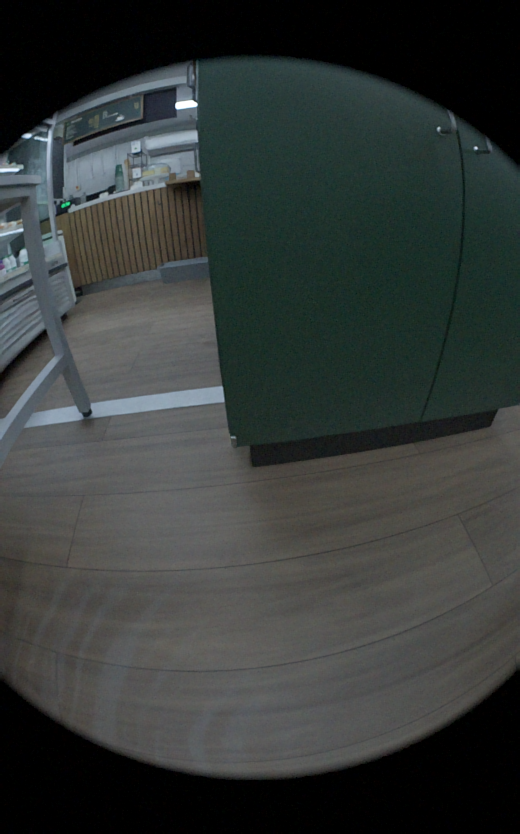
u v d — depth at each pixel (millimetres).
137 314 1534
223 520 520
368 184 268
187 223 2056
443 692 211
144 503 552
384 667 283
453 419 617
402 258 336
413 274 352
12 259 1272
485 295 374
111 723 198
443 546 430
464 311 394
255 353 411
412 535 460
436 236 313
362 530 484
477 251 323
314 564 442
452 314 398
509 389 527
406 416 529
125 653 314
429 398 509
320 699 258
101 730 178
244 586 418
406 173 253
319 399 476
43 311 570
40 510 524
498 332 424
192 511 537
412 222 301
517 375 503
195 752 179
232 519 521
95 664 287
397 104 169
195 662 315
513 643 223
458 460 587
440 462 590
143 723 214
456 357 453
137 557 457
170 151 3201
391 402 501
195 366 981
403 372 462
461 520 464
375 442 622
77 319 1651
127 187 2104
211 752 182
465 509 482
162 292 1903
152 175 1758
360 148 233
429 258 336
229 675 299
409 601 363
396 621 341
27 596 359
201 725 226
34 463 640
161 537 492
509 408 726
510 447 596
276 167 253
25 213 399
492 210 269
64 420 780
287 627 359
